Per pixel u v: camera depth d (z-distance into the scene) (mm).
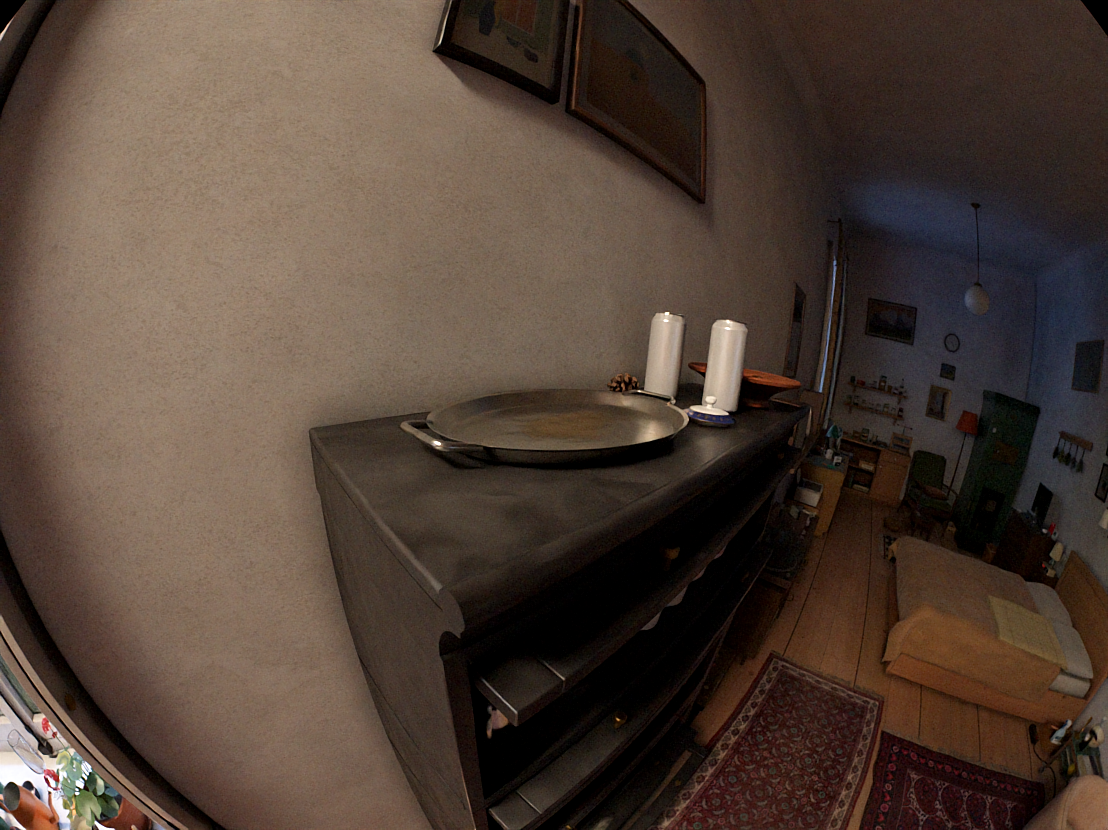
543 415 491
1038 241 1411
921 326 3716
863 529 3556
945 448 3658
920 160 1701
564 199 548
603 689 447
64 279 130
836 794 941
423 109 349
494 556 193
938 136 1285
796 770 1146
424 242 416
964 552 2792
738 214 1052
